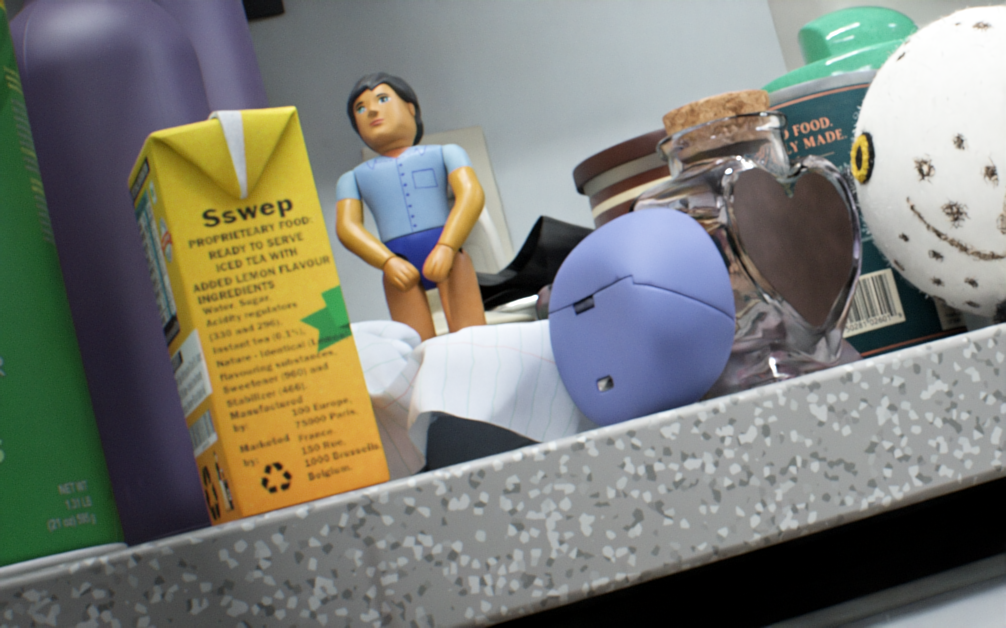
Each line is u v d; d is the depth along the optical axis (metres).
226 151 0.524
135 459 0.592
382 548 0.486
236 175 0.525
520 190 1.144
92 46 0.609
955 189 0.623
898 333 0.689
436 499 0.493
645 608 0.894
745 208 0.616
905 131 0.633
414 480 0.493
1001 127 0.620
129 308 0.598
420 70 1.137
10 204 0.506
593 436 0.511
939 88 0.629
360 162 1.114
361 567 0.483
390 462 0.572
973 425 0.549
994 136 0.619
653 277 0.538
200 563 0.470
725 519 0.519
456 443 0.622
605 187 0.861
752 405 0.528
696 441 0.520
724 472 0.521
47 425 0.496
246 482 0.512
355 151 1.114
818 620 0.601
